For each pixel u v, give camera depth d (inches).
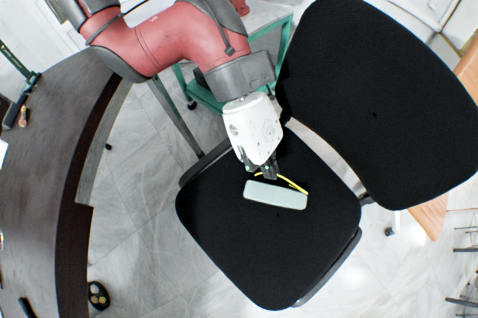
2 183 6.23
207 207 15.49
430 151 6.75
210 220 15.13
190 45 7.24
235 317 24.52
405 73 6.49
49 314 2.82
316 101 14.03
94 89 7.96
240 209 15.16
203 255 30.03
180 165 37.29
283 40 25.07
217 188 16.04
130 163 38.33
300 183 15.71
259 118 9.94
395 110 8.49
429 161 6.97
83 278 6.41
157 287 27.36
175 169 37.00
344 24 7.53
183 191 16.54
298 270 12.66
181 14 6.03
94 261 29.05
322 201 14.85
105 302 24.61
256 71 8.40
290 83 14.41
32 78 11.85
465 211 8.98
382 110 9.49
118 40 5.79
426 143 6.94
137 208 34.10
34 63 34.26
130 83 11.33
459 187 26.18
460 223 21.30
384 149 10.68
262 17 18.13
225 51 7.26
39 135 7.34
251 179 16.15
